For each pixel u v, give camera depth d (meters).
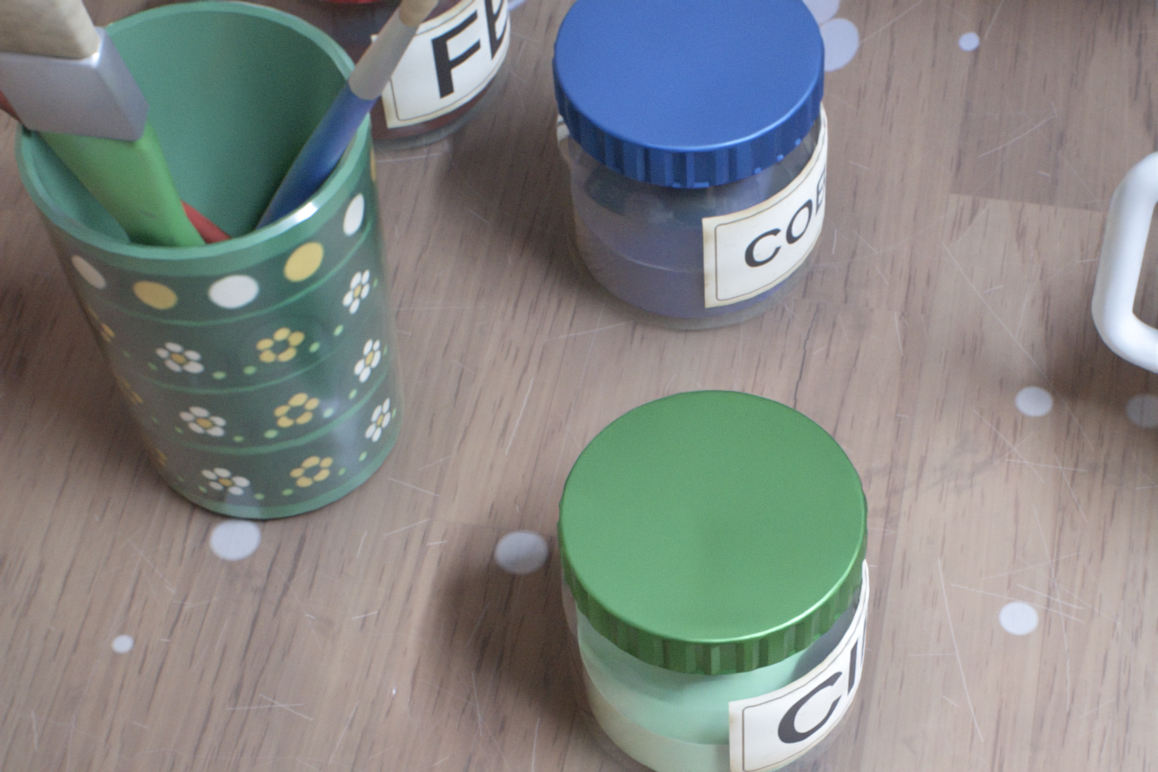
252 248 0.518
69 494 0.617
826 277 0.655
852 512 0.527
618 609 0.514
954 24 0.705
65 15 0.429
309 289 0.541
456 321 0.647
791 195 0.613
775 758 0.557
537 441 0.626
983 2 0.710
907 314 0.648
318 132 0.514
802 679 0.535
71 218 0.521
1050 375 0.637
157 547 0.608
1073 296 0.651
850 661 0.550
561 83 0.596
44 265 0.657
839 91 0.691
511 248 0.660
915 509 0.614
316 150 0.518
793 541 0.523
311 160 0.522
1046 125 0.684
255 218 0.612
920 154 0.678
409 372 0.638
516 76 0.695
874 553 0.607
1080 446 0.625
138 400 0.577
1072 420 0.629
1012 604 0.599
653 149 0.585
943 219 0.666
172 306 0.531
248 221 0.613
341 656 0.591
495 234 0.663
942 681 0.587
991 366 0.639
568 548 0.522
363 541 0.609
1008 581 0.603
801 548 0.522
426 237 0.662
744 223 0.609
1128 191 0.544
